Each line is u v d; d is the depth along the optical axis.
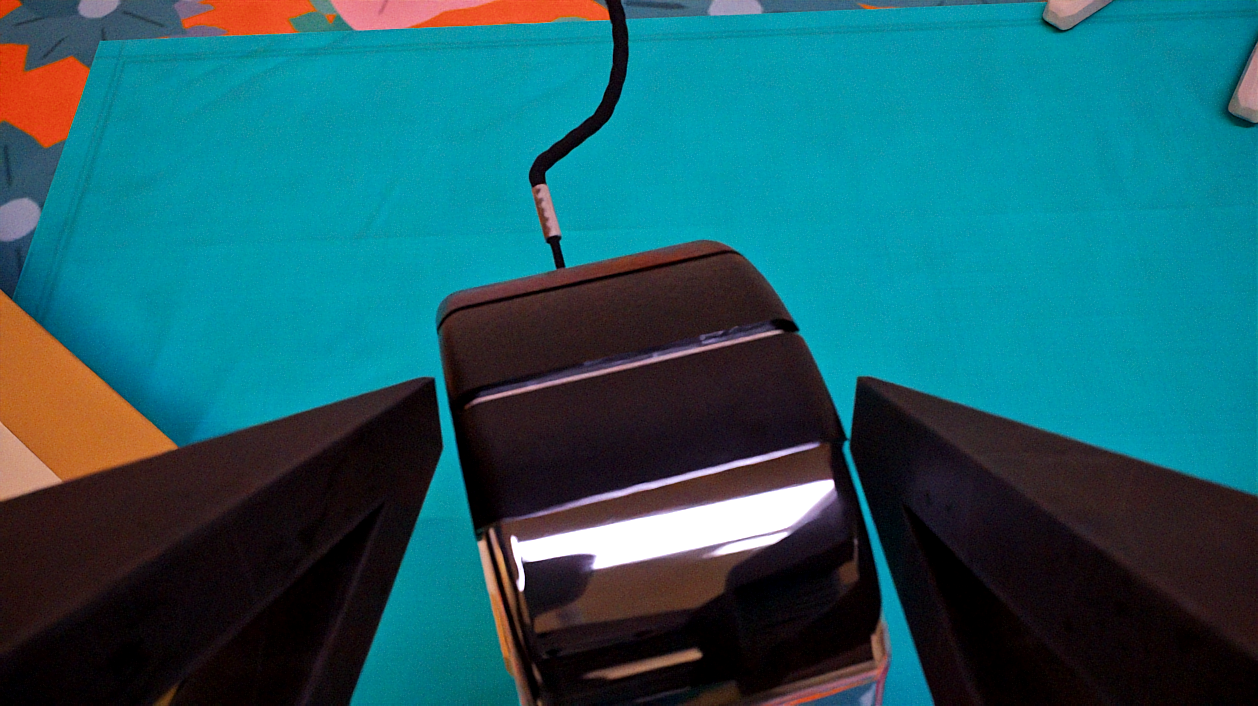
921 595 0.096
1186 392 0.286
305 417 0.096
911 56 0.355
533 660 0.095
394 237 0.323
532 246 0.319
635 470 0.099
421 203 0.330
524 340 0.109
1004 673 0.086
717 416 0.102
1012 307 0.302
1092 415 0.283
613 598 0.096
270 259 0.320
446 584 0.265
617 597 0.096
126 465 0.079
